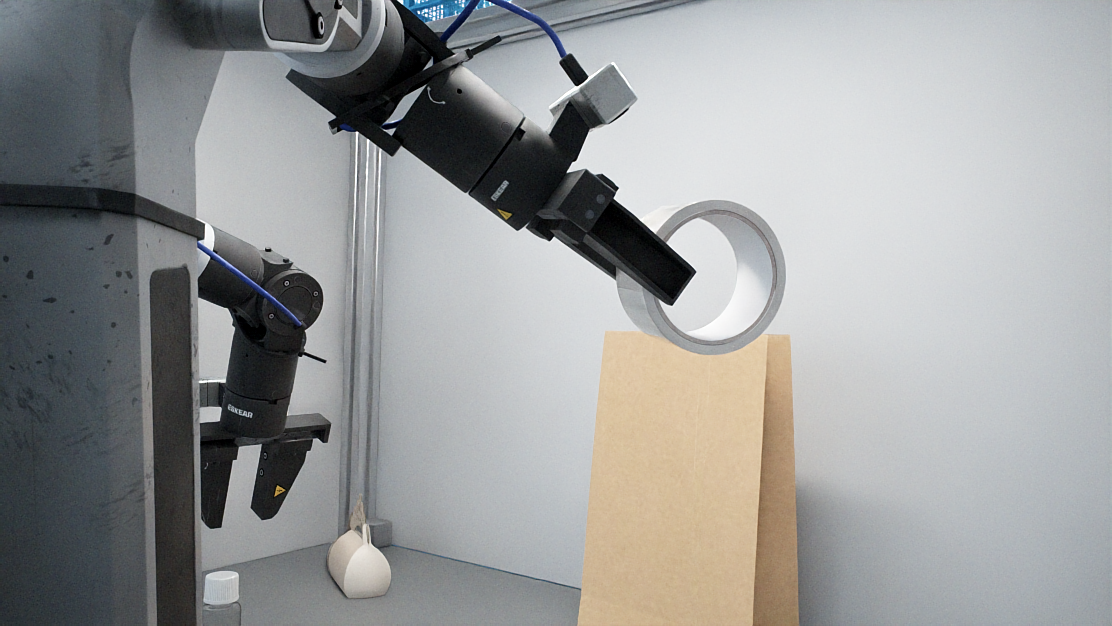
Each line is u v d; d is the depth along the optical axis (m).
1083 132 0.806
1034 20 0.832
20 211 0.182
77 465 0.188
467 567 1.202
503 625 0.969
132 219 0.186
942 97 0.878
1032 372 0.823
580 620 0.910
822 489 0.936
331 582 1.114
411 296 1.310
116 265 0.185
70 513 0.189
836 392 0.930
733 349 0.531
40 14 0.180
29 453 0.188
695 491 0.834
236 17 0.204
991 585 0.838
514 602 1.052
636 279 0.502
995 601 0.835
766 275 0.541
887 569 0.894
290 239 1.255
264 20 0.206
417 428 1.293
